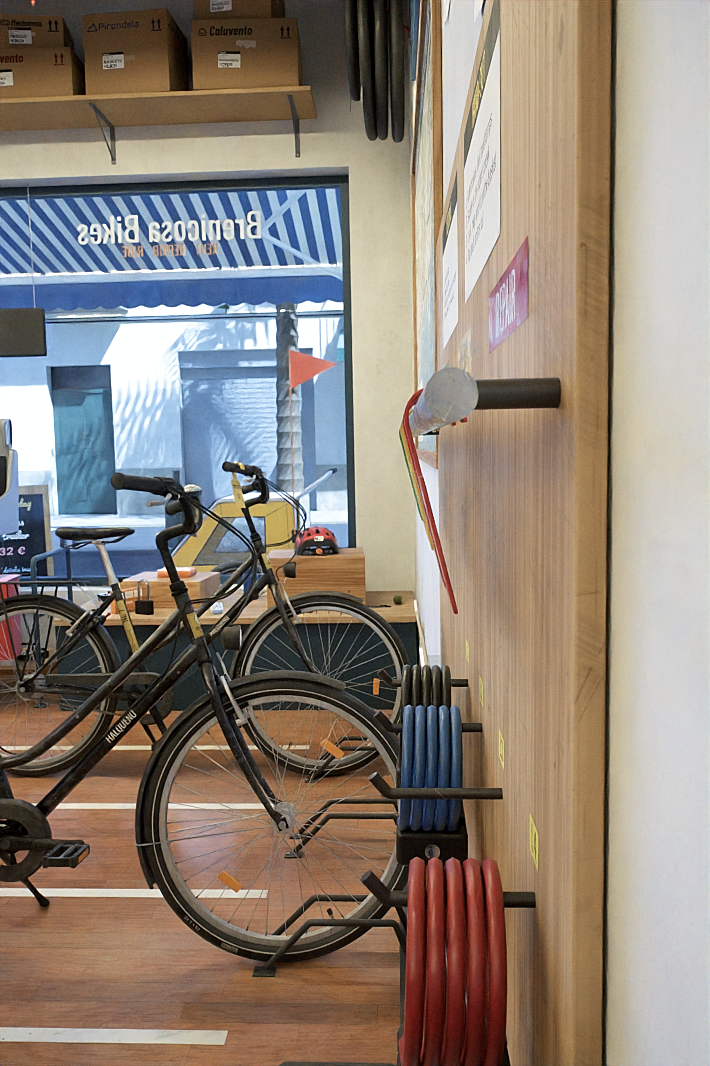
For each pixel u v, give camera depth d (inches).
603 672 14.53
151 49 151.85
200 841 100.94
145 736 138.36
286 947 75.02
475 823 34.30
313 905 86.34
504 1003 17.34
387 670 149.00
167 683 77.94
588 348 13.99
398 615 147.44
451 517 46.24
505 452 23.14
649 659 12.30
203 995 72.48
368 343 168.26
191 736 77.45
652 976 12.39
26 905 87.48
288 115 162.49
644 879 12.73
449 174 52.74
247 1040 66.86
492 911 18.18
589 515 14.27
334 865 94.49
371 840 100.28
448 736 29.69
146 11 151.28
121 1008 71.01
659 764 11.90
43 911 86.27
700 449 10.11
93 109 156.62
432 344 74.26
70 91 153.72
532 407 15.56
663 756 11.71
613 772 14.48
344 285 172.36
